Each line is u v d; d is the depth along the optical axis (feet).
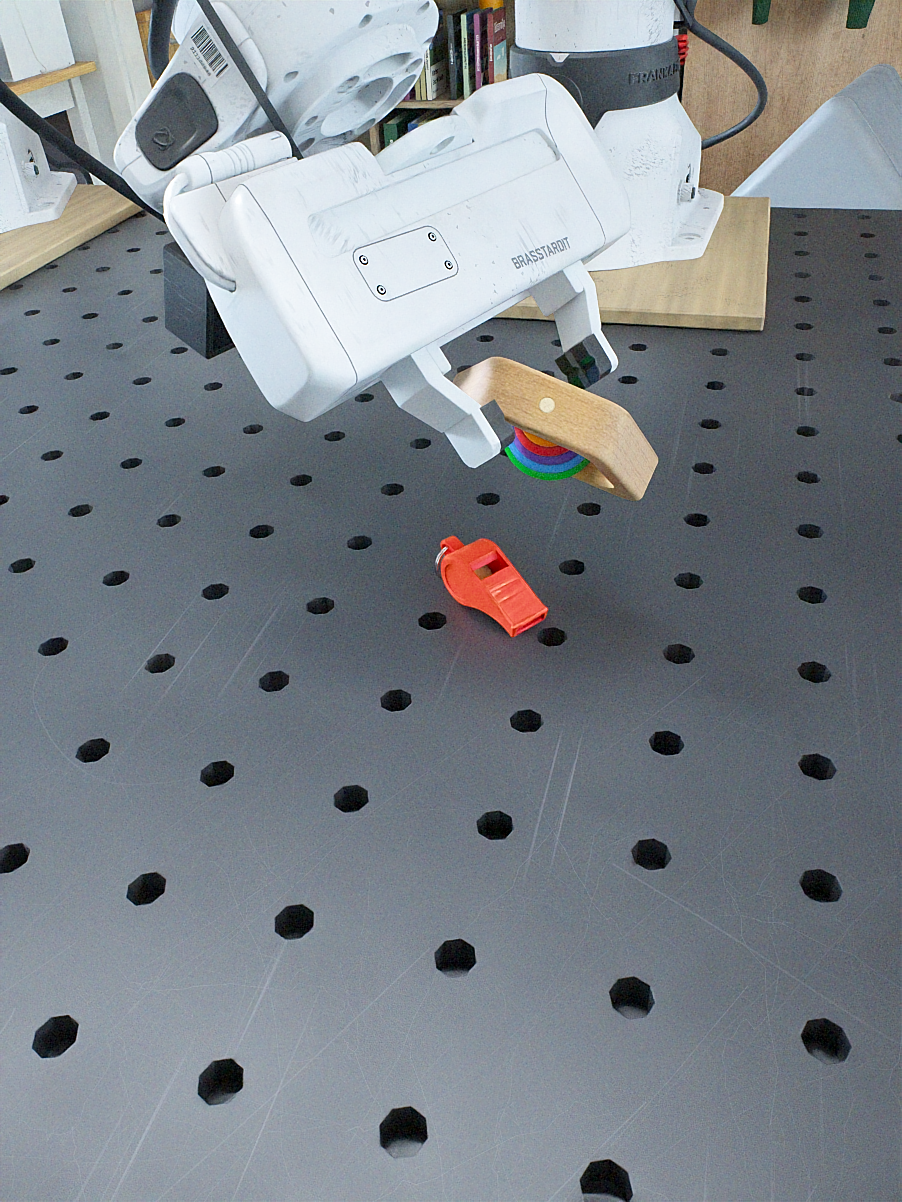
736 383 1.868
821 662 1.218
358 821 1.054
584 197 1.314
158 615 1.372
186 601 1.395
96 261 2.708
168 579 1.442
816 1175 0.749
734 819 1.028
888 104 4.960
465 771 1.103
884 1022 0.843
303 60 1.055
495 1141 0.781
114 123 10.007
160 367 2.083
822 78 8.131
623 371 1.940
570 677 1.221
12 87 8.581
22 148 2.953
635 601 1.338
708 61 8.281
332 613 1.354
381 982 0.899
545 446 1.239
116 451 1.782
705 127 8.595
